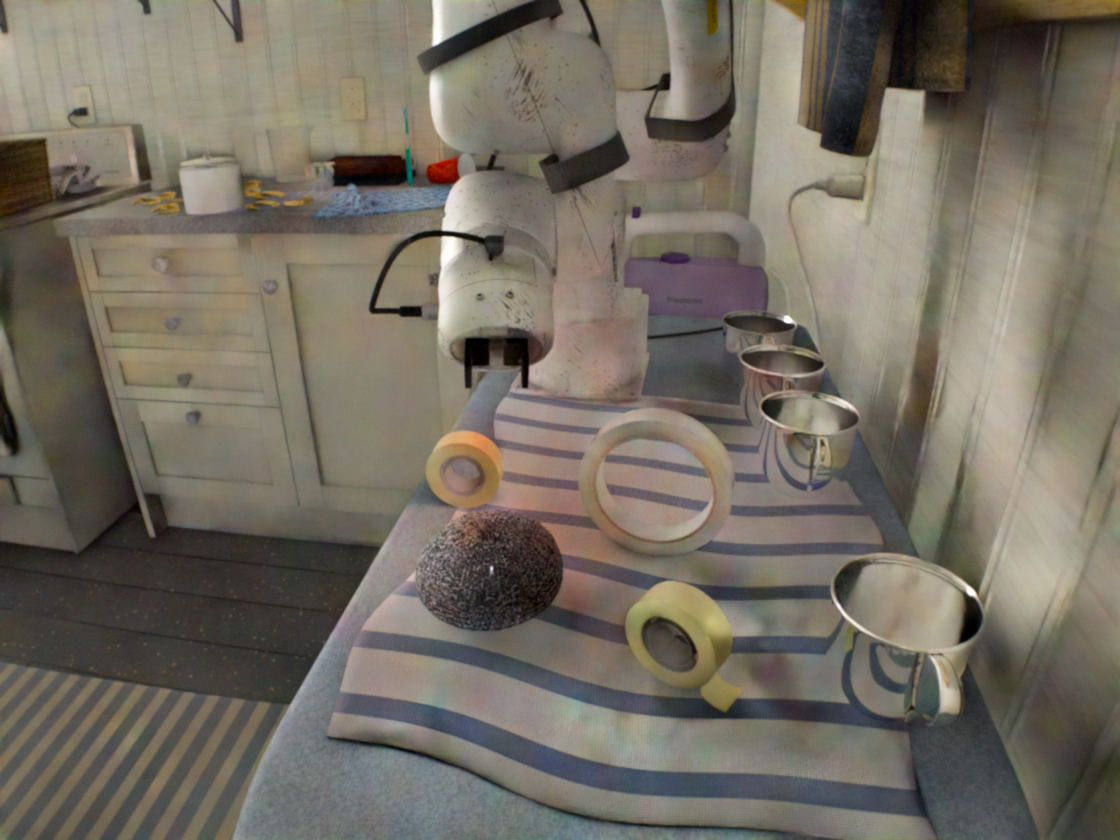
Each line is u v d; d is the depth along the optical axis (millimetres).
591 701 381
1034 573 412
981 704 372
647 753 350
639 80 1878
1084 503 365
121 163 2029
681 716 371
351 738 358
